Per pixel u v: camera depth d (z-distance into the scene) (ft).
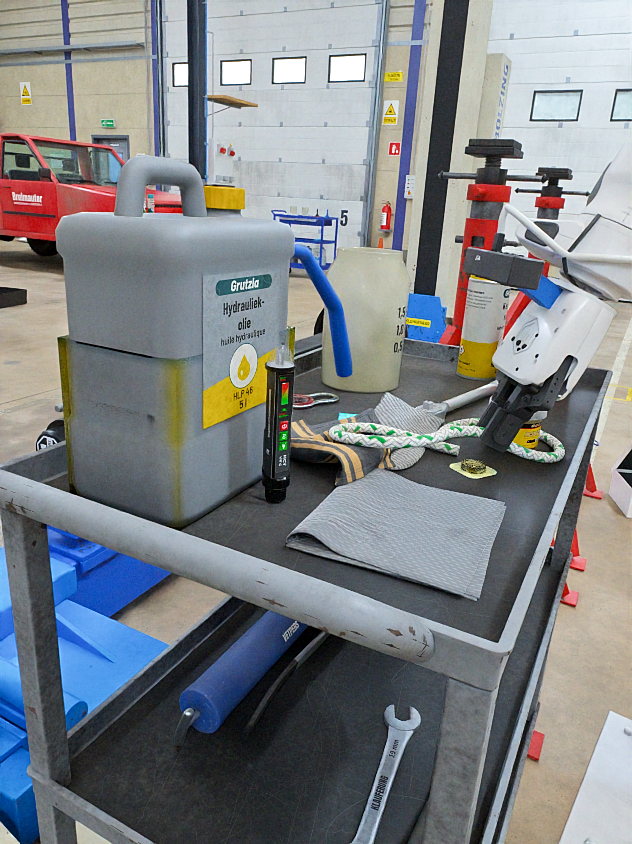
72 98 41.999
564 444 2.535
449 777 1.333
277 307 1.909
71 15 40.267
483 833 2.143
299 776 2.309
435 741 2.496
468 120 11.122
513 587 1.550
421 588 1.524
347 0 32.008
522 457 2.375
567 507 3.608
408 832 2.127
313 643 2.891
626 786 4.406
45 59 42.178
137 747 2.389
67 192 26.242
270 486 1.874
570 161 29.337
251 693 2.681
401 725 2.534
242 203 1.885
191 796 2.208
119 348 1.617
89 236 1.549
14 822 3.491
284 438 1.838
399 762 2.377
